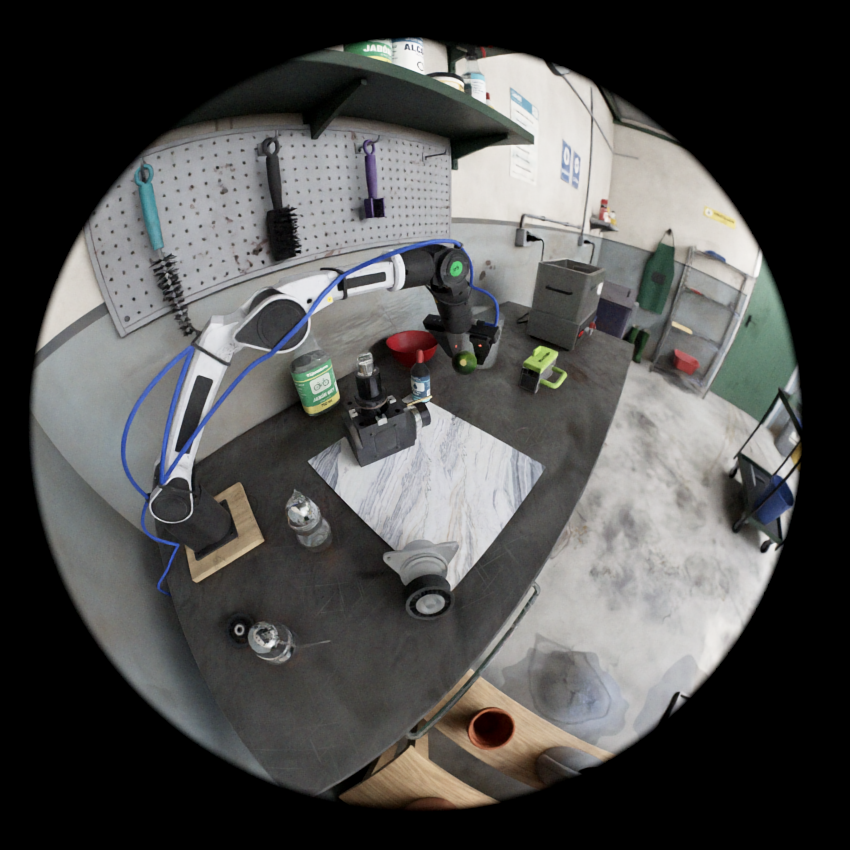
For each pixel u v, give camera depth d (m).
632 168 1.545
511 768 0.336
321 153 0.366
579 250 1.809
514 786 0.389
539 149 0.824
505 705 0.492
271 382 0.582
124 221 0.197
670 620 0.761
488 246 0.928
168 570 0.314
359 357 0.386
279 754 0.148
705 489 1.254
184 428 0.250
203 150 0.223
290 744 0.162
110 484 0.348
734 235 1.120
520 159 0.778
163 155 0.178
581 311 0.704
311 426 0.578
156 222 0.223
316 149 0.354
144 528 0.262
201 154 0.225
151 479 0.427
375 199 0.484
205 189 0.270
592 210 1.692
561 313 0.750
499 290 1.142
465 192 0.701
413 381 0.581
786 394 0.772
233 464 0.497
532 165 0.849
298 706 0.203
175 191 0.235
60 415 0.229
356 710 0.207
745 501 0.936
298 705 0.204
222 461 0.503
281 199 0.350
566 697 0.650
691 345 2.122
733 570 0.800
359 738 0.180
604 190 1.761
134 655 0.175
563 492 0.427
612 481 1.418
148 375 0.359
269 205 0.367
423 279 0.338
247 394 0.547
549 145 0.855
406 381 0.693
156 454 0.422
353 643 0.272
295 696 0.213
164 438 0.219
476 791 0.204
